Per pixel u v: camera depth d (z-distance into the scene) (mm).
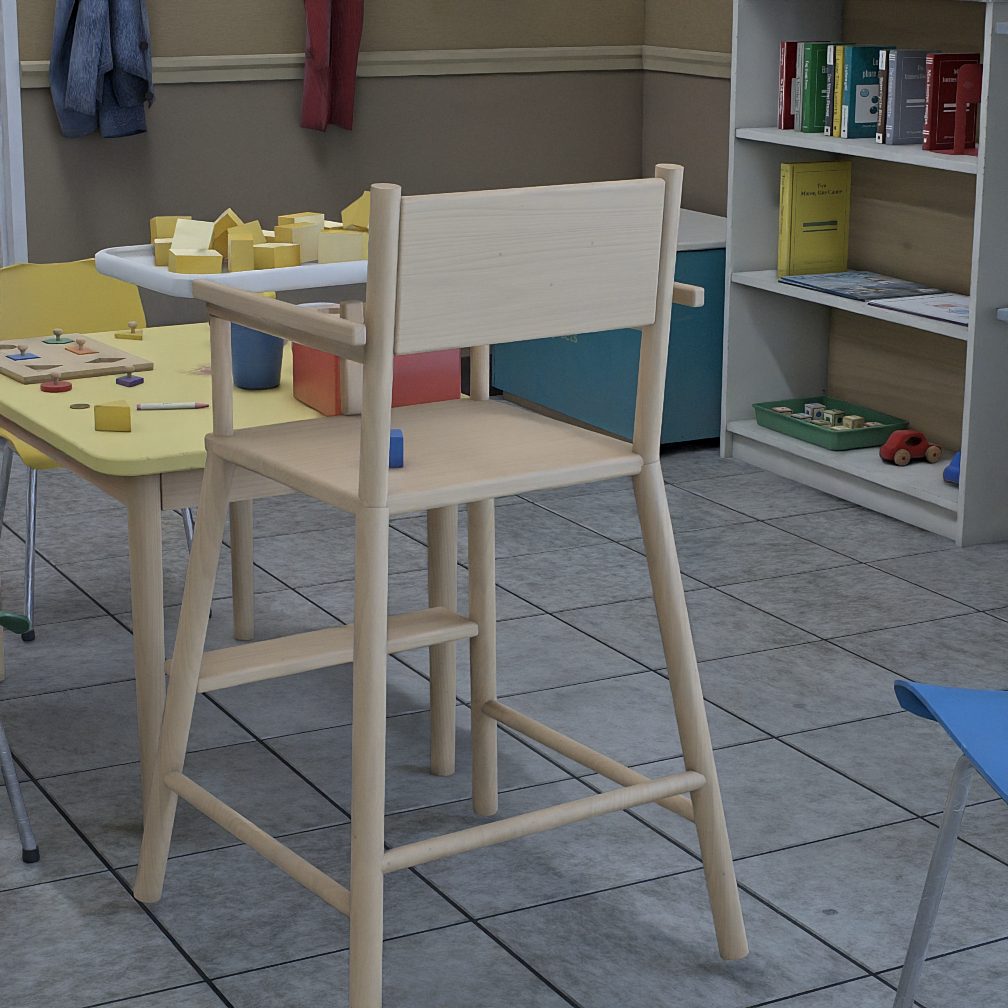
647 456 2266
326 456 2250
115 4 4456
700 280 4634
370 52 4931
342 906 2140
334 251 2387
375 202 1993
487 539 2591
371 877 2106
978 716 1918
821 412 4649
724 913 2363
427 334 2061
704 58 5025
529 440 2325
